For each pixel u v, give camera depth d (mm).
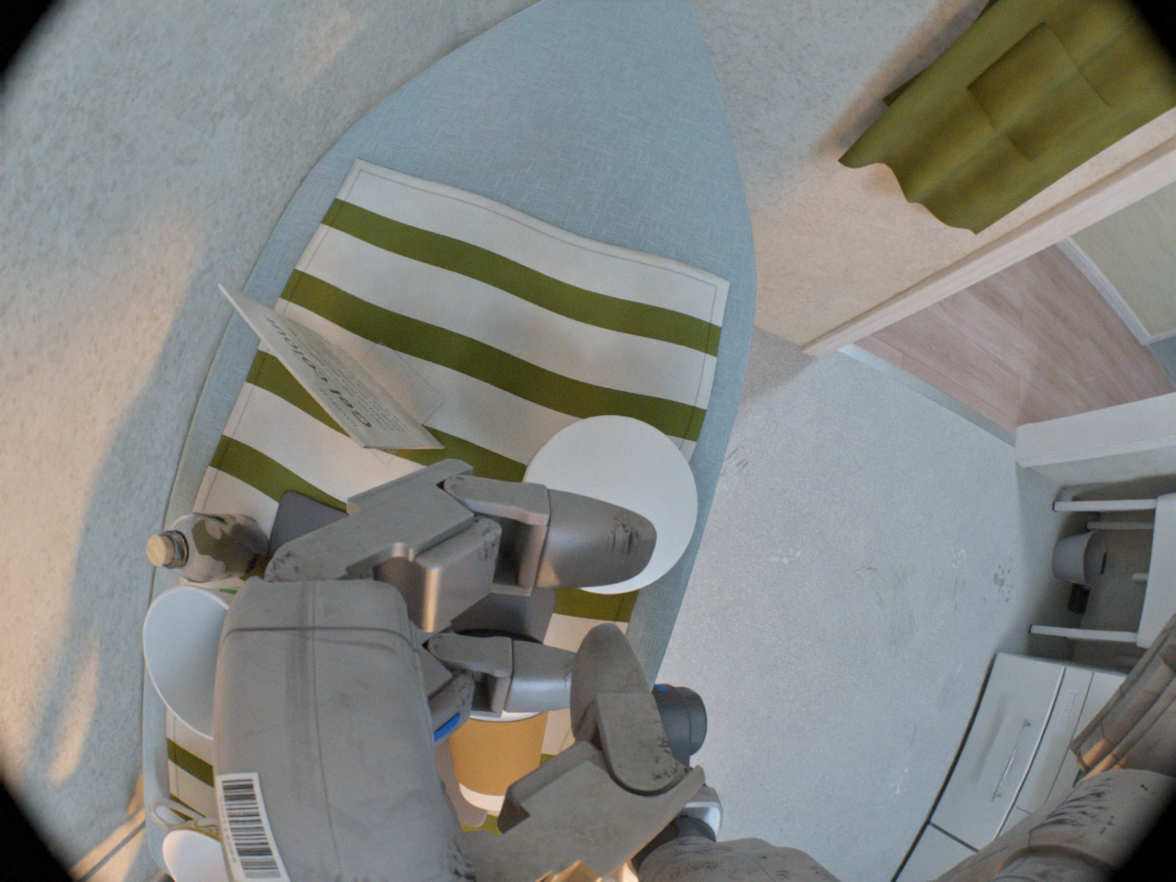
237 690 55
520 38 375
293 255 319
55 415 212
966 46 345
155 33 167
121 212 224
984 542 1404
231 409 299
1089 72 277
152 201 252
